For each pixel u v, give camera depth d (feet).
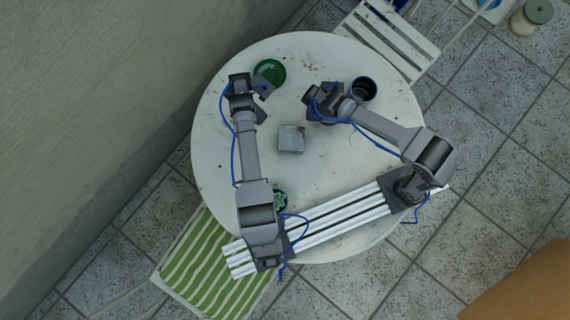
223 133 4.469
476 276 6.505
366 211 4.331
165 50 4.423
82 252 6.537
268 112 4.503
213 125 4.484
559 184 6.722
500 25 7.156
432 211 6.668
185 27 4.444
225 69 4.578
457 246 6.579
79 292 6.502
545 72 7.027
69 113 3.761
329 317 6.422
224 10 4.936
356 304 6.449
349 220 4.218
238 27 5.627
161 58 4.468
